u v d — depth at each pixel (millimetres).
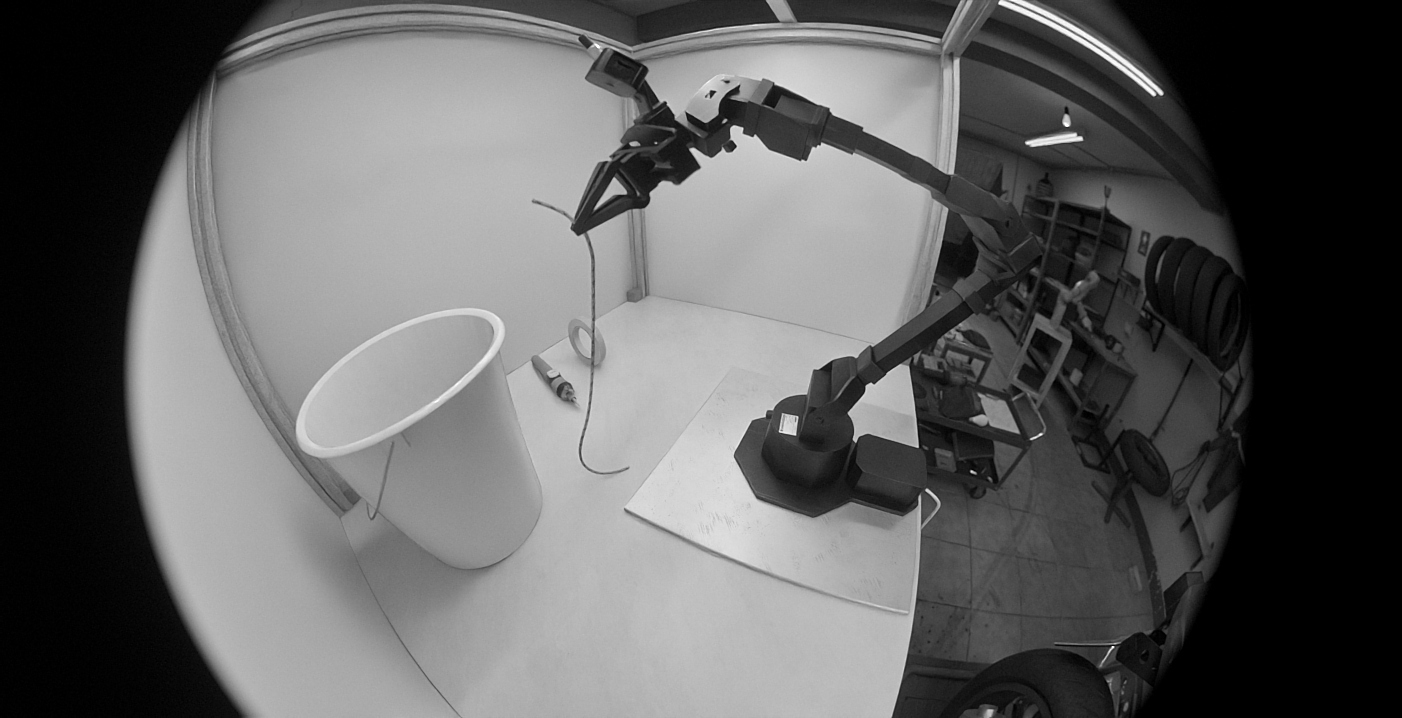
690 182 832
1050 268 2451
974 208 199
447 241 485
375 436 174
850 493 418
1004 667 297
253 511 97
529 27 375
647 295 1095
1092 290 1614
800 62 528
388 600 253
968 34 224
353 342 366
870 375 349
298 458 263
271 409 216
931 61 380
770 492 430
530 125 540
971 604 838
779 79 575
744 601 318
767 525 395
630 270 1035
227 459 84
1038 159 2131
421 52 259
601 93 662
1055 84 498
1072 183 1684
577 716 198
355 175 280
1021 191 2559
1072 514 978
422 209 417
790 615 299
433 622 251
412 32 217
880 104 506
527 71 463
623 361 751
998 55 612
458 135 415
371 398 319
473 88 388
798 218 754
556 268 760
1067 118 699
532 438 540
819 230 745
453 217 479
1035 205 2514
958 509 1257
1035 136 1526
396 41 205
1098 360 1511
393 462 199
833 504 405
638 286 1071
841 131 232
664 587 336
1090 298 1656
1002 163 2414
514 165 552
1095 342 1328
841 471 432
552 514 415
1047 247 2111
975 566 978
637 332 873
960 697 359
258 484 127
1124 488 767
